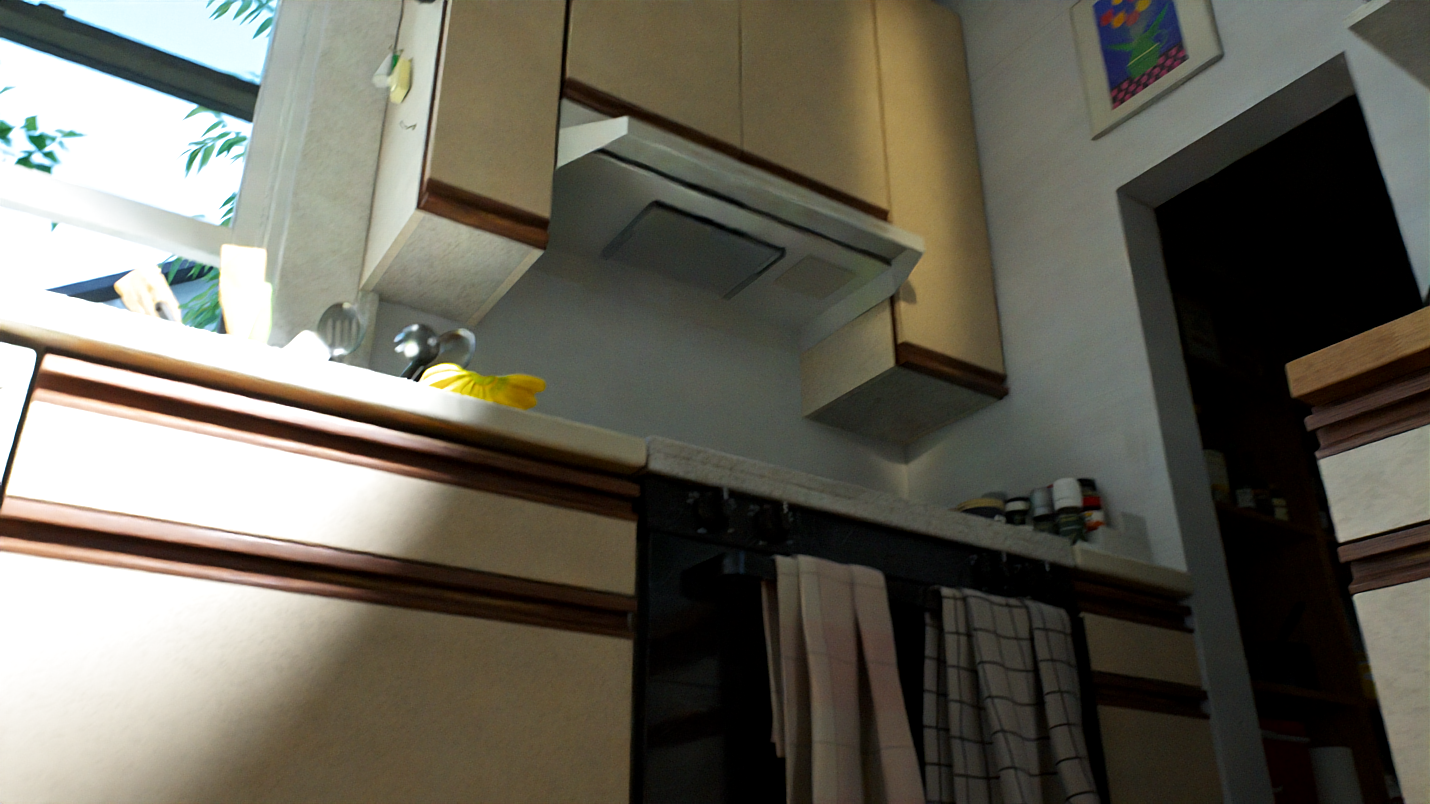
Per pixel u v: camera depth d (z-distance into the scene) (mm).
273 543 1042
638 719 1211
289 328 1798
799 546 1393
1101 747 1559
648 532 1283
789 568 1271
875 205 2264
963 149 2522
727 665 1259
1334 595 2790
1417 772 963
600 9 2020
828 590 1284
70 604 935
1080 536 1845
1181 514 1902
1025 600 1477
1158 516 1923
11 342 1007
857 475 2426
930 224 2349
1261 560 2963
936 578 1507
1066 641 1481
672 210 2100
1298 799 2422
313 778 993
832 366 2341
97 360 1036
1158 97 2130
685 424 2208
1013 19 2559
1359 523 1053
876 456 2480
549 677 1154
